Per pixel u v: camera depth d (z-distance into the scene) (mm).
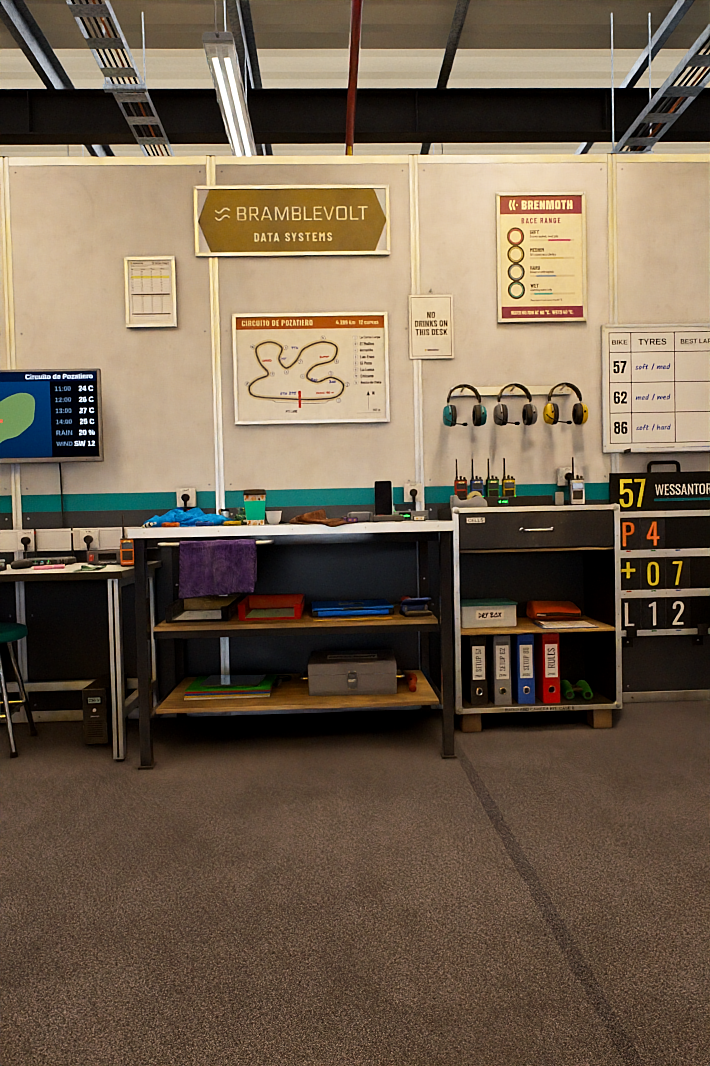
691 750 2644
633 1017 1257
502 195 3219
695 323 3263
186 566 2479
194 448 3219
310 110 5081
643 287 3271
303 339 3211
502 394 3247
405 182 3218
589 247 3257
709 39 3338
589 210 3252
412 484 3213
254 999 1327
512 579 3270
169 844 1972
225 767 2577
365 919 1582
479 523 2870
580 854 1860
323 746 2788
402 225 3223
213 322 3203
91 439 3114
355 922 1571
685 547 3275
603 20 4614
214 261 3196
